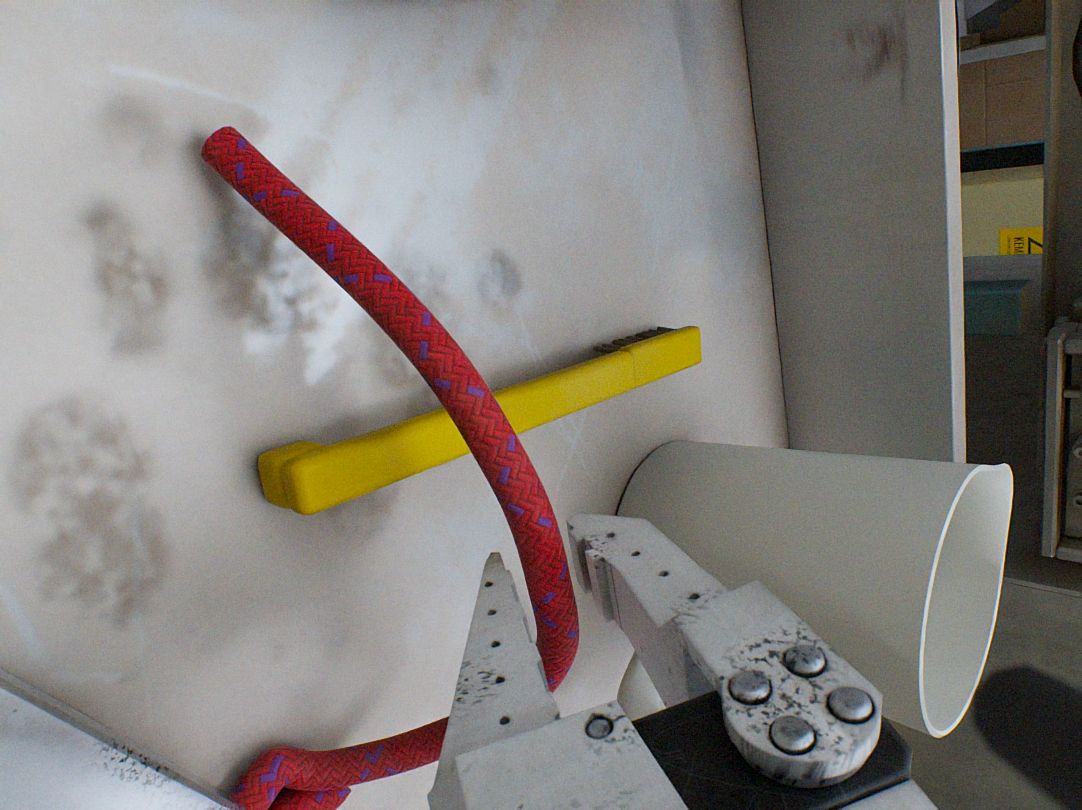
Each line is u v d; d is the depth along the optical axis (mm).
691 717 122
